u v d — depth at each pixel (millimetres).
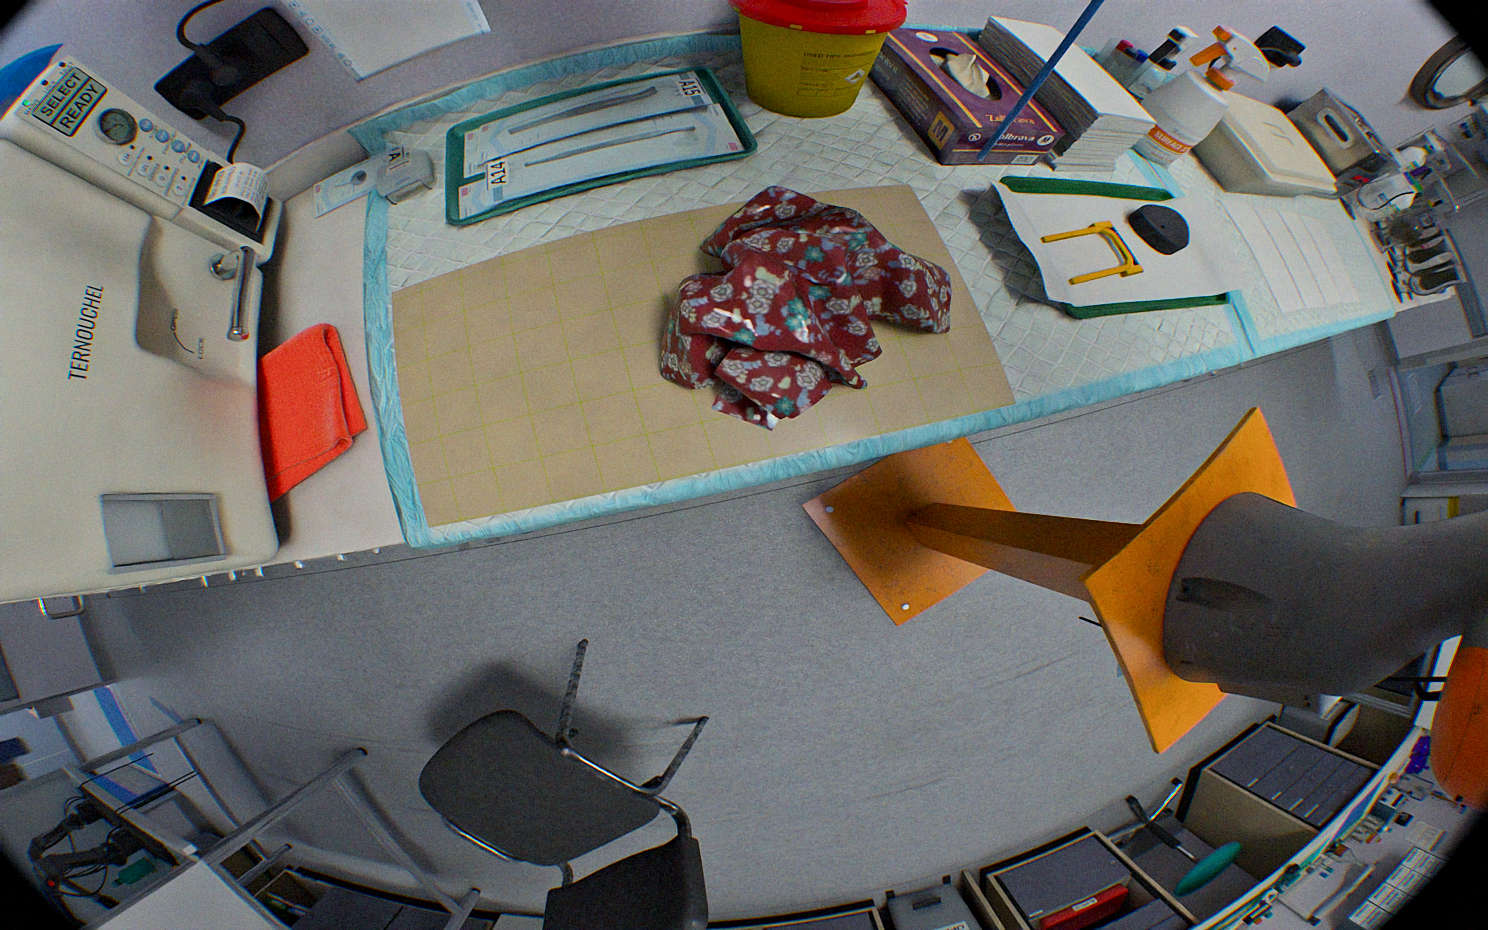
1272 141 292
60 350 102
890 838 1135
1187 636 288
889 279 324
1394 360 1256
